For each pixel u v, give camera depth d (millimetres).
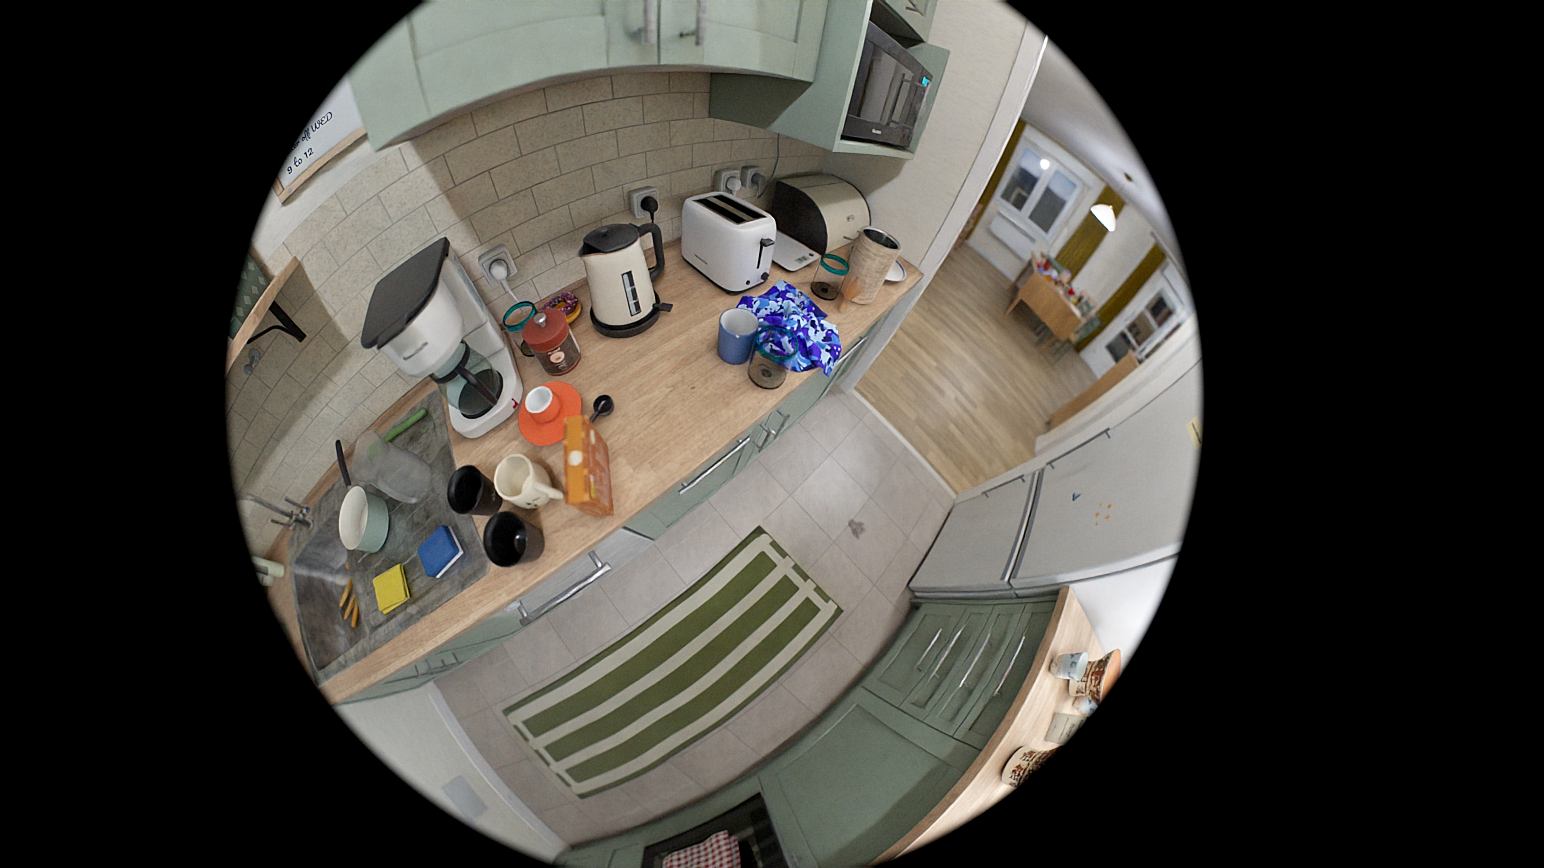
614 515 461
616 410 563
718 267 705
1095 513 363
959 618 704
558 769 553
